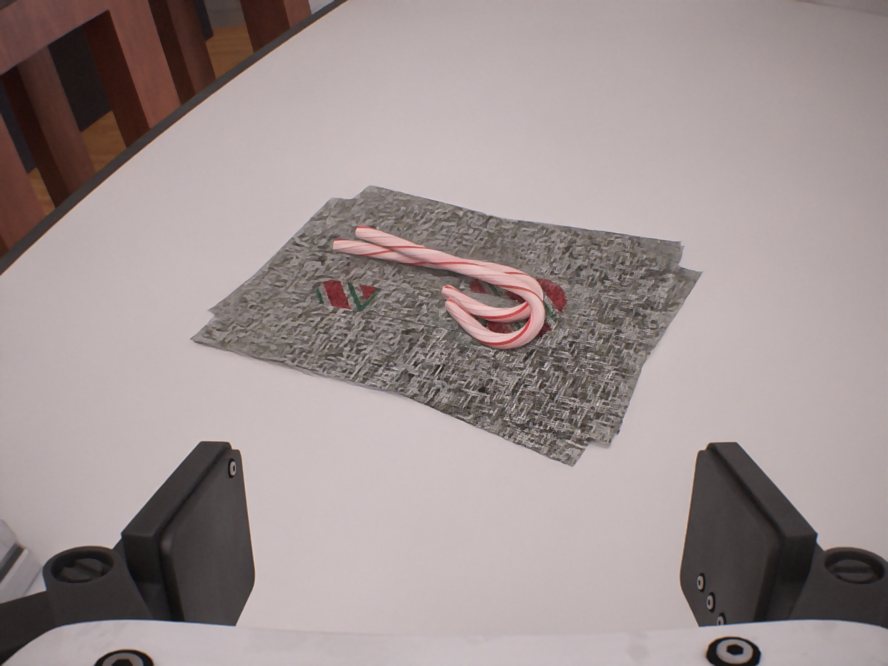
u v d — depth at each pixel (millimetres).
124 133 1697
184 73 2317
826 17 698
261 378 391
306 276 446
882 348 335
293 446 353
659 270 401
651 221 442
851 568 87
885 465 286
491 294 407
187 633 67
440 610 279
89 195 603
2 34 1193
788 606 88
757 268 395
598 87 594
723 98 557
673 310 379
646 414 333
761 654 60
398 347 387
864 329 347
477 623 272
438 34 747
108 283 488
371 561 300
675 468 309
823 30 666
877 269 379
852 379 325
